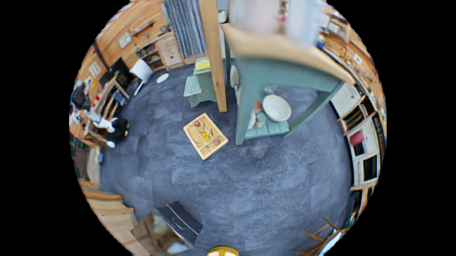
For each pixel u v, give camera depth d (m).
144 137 0.999
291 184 0.701
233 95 1.224
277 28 0.180
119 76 1.269
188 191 0.727
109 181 0.589
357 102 0.443
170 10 0.159
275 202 0.640
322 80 0.231
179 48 0.435
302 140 0.898
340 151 0.742
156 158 0.873
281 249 0.287
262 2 0.056
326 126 0.951
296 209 0.558
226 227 0.551
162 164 0.844
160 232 0.263
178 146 0.937
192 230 0.411
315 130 0.939
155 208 0.369
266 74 0.240
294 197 0.630
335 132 0.890
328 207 0.421
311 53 0.121
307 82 0.255
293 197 0.633
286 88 1.287
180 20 0.234
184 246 0.230
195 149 0.919
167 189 0.722
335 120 0.986
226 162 0.853
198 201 0.684
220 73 0.636
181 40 0.381
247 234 0.495
